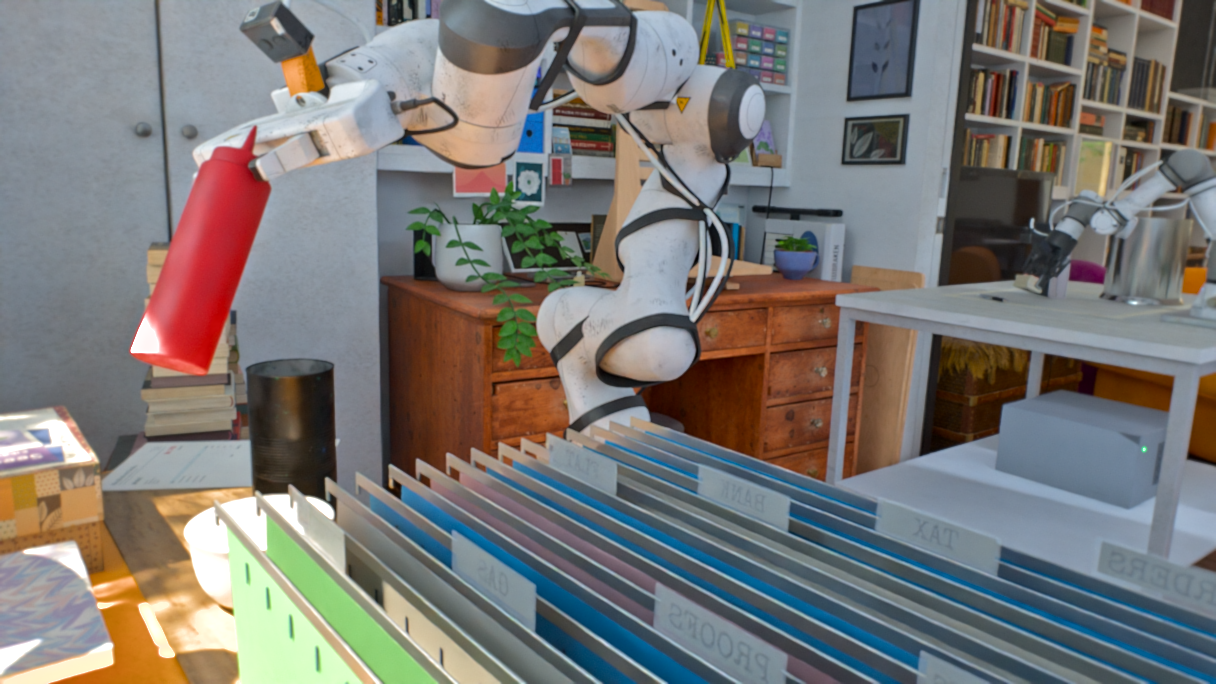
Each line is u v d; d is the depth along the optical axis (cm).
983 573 32.0
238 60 189.7
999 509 218.5
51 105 171.9
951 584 31.1
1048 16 416.1
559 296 112.8
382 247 251.2
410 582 33.4
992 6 385.2
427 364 223.4
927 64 269.5
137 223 184.9
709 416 264.3
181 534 97.1
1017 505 221.8
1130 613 29.4
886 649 27.9
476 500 38.5
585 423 108.0
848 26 293.3
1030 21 404.8
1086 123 458.5
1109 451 223.9
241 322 199.5
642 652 27.6
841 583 31.0
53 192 174.6
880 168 287.3
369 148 64.9
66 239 177.4
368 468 227.5
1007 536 201.0
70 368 181.8
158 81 182.7
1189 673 26.8
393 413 252.1
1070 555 191.1
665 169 110.5
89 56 174.4
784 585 31.2
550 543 34.1
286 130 66.1
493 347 191.9
